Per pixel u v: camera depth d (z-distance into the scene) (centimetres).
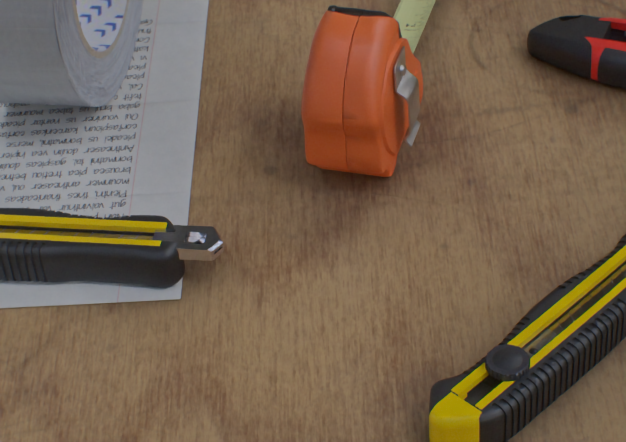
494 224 59.4
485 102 65.5
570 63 65.9
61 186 63.0
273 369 54.3
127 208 61.6
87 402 53.7
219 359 54.9
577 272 57.0
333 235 59.6
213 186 62.4
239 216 60.8
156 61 69.5
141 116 66.3
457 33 69.7
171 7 72.9
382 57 58.5
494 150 62.9
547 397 51.5
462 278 57.2
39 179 63.5
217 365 54.6
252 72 68.4
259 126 65.3
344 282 57.5
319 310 56.4
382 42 58.6
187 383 54.1
